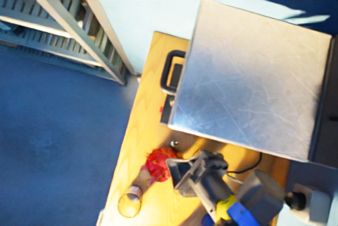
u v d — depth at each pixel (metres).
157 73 0.755
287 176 0.665
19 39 1.077
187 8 0.580
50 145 1.578
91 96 1.615
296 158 0.328
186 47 0.766
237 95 0.331
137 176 0.726
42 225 1.533
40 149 1.573
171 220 0.719
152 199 0.722
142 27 0.772
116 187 0.721
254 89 0.333
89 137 1.592
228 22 0.339
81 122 1.598
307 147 0.329
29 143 1.573
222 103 0.329
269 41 0.339
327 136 0.321
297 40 0.341
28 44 1.077
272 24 0.342
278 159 0.717
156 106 0.746
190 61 0.333
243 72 0.334
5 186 1.544
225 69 0.334
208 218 0.684
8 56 1.615
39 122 1.587
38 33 1.083
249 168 0.734
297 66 0.338
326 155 0.319
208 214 0.710
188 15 0.613
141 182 0.725
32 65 1.617
